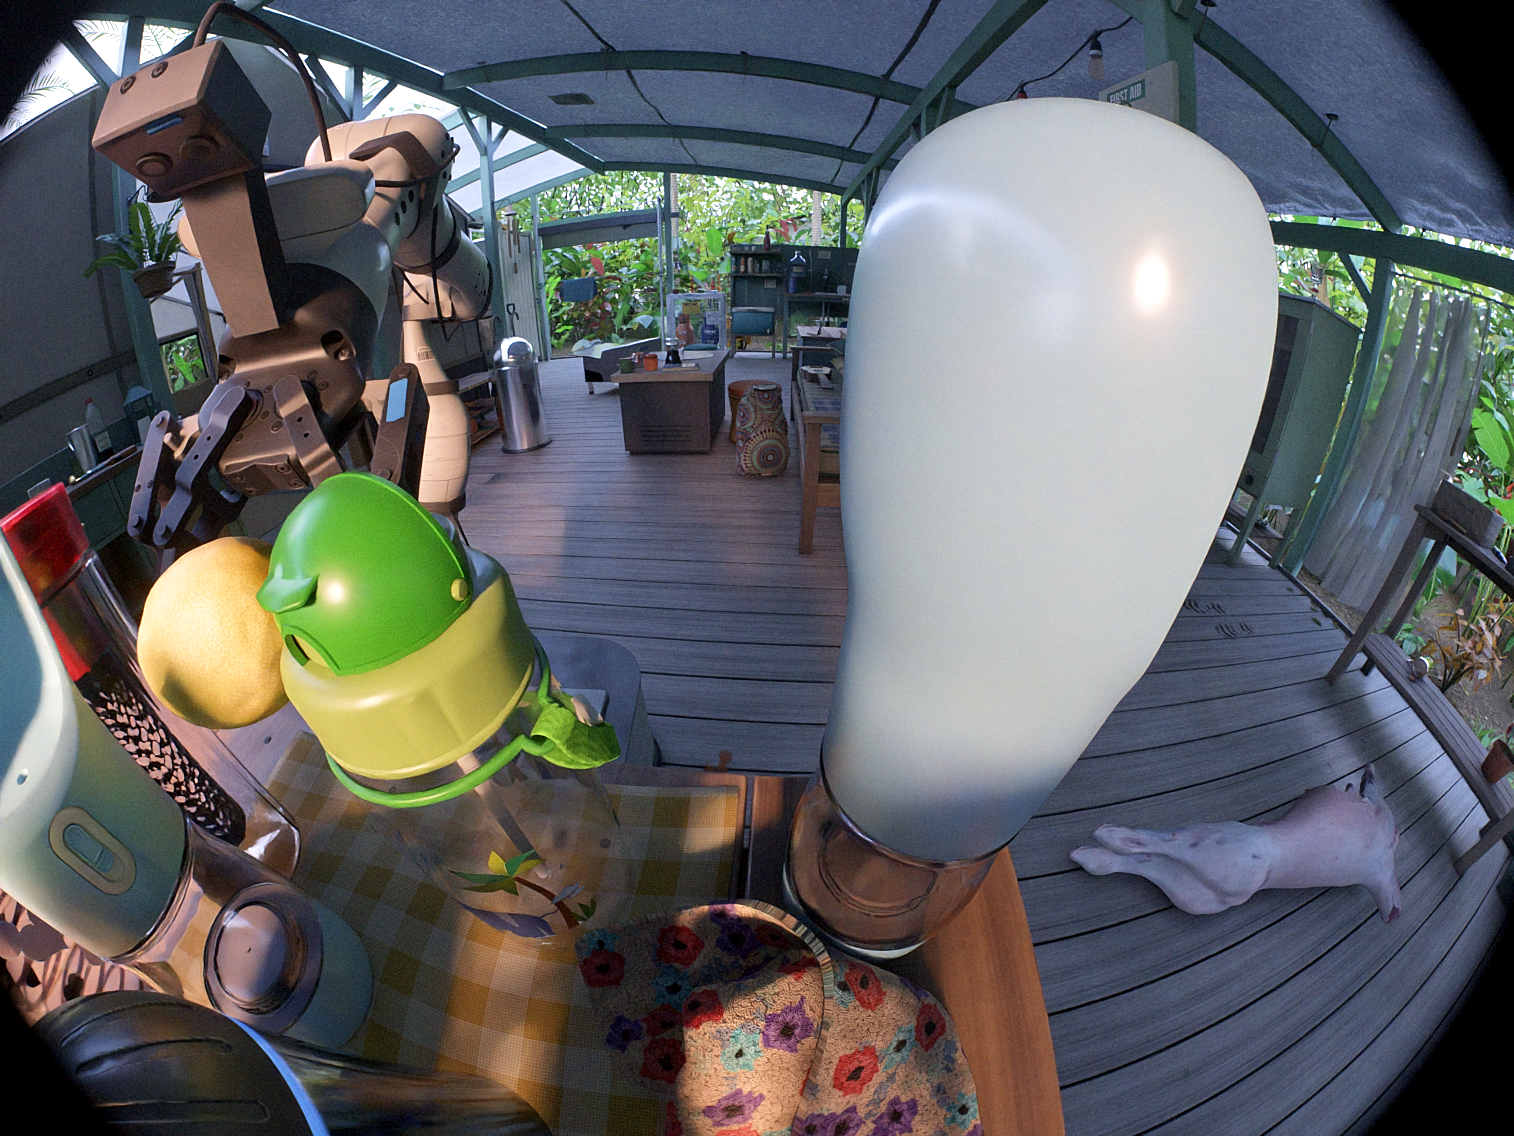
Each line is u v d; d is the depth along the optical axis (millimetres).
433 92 1994
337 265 138
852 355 64
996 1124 81
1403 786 498
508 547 1872
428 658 77
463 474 563
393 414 144
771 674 1287
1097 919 626
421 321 465
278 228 107
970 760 72
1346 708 845
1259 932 456
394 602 72
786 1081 90
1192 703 1052
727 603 1561
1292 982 318
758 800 221
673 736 1106
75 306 518
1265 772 781
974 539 51
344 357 145
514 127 3067
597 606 1542
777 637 1417
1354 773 640
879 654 79
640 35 1748
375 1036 98
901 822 89
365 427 2713
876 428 60
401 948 136
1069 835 802
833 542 1895
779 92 2454
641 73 2305
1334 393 1123
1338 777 659
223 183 66
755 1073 90
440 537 82
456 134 2974
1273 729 889
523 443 2889
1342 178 589
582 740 109
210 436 109
